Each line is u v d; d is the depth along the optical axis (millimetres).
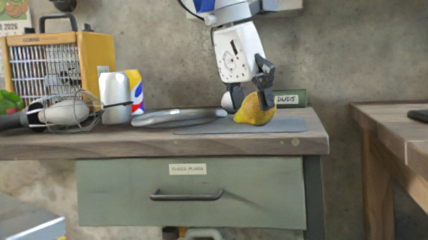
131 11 1132
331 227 1091
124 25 1141
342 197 1077
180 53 1119
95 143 691
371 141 921
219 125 748
